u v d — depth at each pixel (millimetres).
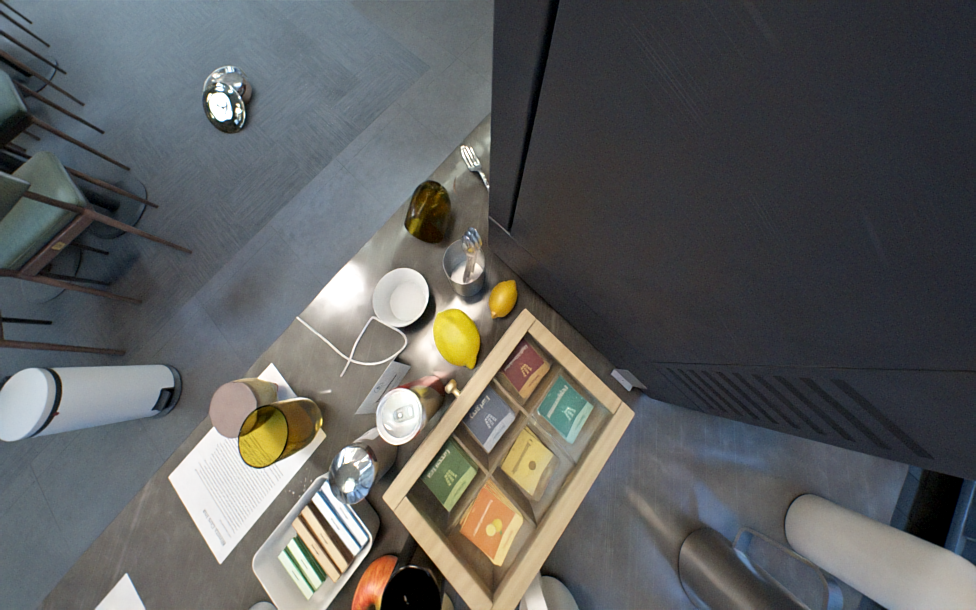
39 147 1678
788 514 362
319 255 1459
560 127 164
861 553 284
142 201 1470
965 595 219
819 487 372
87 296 1424
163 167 1616
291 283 1423
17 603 1088
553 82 145
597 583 351
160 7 1974
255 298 1406
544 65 153
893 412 131
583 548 361
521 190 249
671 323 223
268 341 1351
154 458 1227
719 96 98
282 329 1365
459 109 1681
